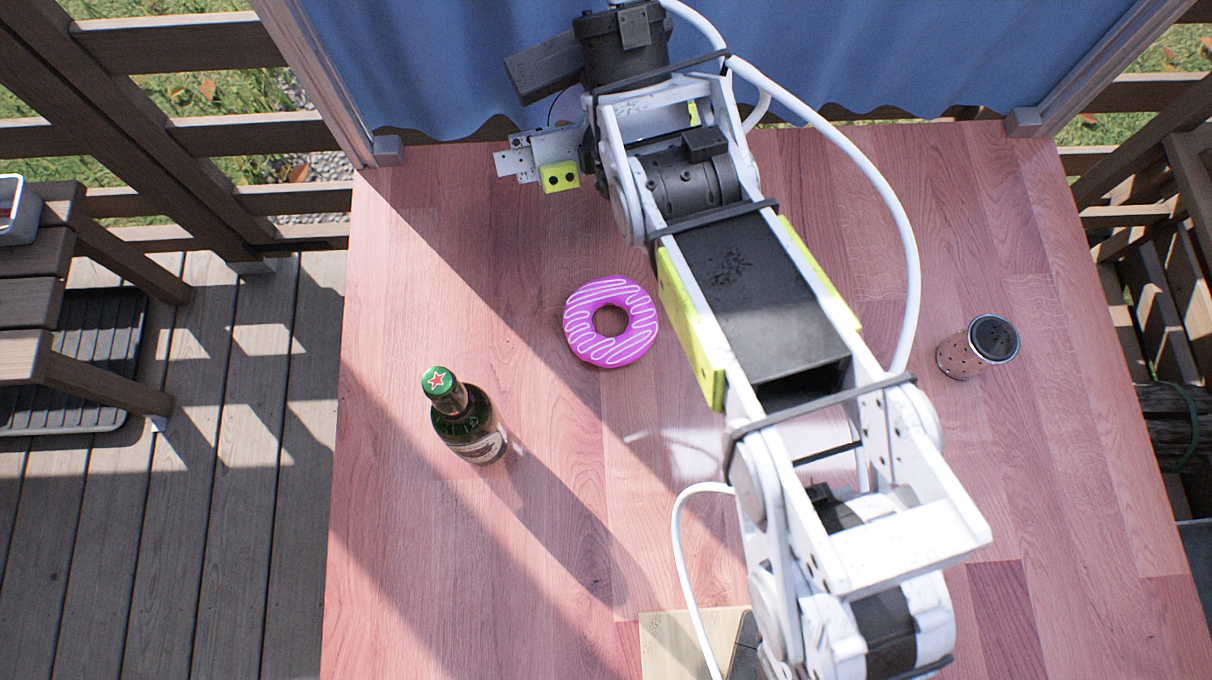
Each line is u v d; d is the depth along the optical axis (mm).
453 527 652
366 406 690
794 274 324
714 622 612
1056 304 733
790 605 280
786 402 319
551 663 614
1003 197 776
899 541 240
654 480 668
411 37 643
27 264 1081
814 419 689
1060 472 673
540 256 747
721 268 331
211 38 886
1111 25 673
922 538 240
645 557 645
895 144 798
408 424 685
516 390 697
